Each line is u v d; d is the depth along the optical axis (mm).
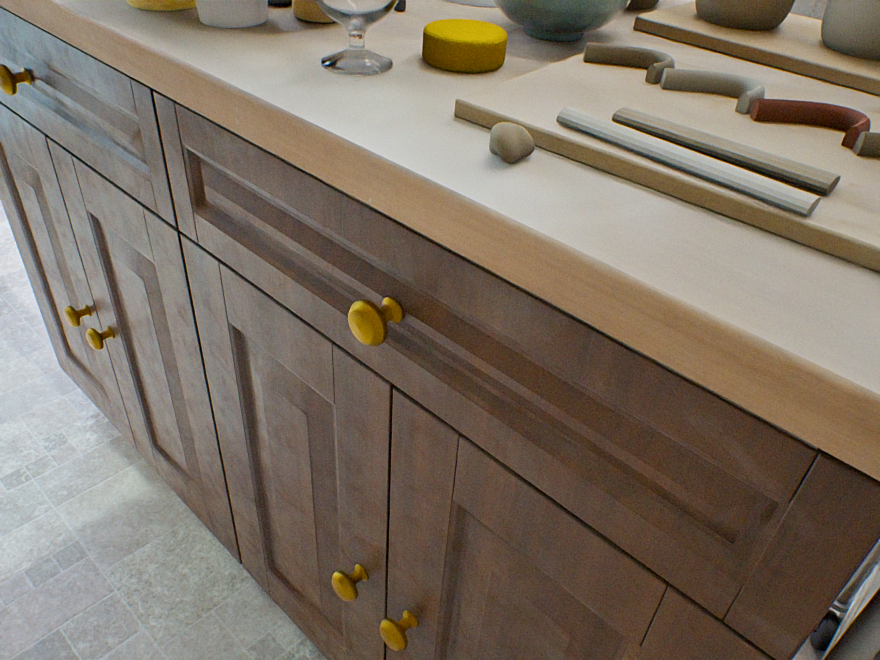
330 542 785
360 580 734
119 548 1167
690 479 378
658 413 370
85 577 1123
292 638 1062
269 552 954
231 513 988
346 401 608
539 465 458
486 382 473
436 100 482
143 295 867
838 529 324
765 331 291
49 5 636
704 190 370
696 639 422
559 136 414
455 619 653
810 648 1094
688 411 356
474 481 520
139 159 722
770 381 288
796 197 347
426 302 482
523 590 539
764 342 285
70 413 1402
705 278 321
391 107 467
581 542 461
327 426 670
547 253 343
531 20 581
